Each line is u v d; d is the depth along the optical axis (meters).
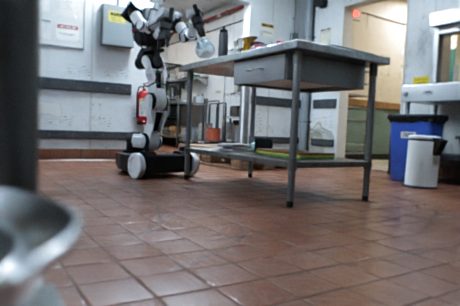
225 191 2.914
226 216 2.093
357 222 2.078
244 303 1.053
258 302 1.063
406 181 3.633
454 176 4.387
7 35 0.395
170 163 3.524
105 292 1.079
